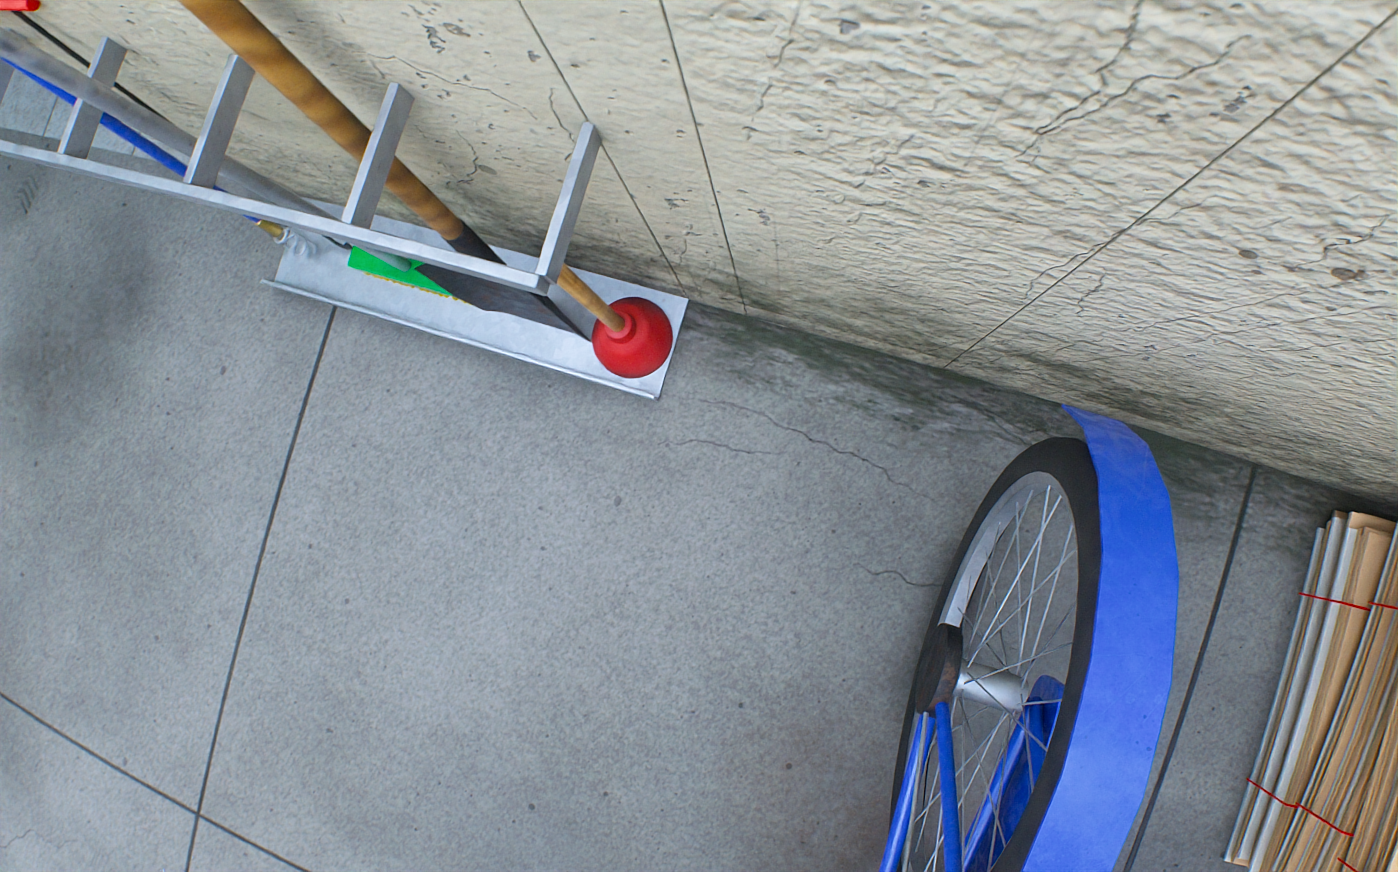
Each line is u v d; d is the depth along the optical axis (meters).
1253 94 0.315
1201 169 0.395
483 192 0.941
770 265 0.876
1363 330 0.506
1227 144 0.361
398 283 1.299
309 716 1.278
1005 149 0.451
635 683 1.199
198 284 1.370
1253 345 0.622
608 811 1.191
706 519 1.199
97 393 1.392
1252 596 1.069
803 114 0.490
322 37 0.583
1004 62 0.365
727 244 0.849
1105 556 0.571
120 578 1.356
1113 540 0.581
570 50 0.497
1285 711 1.013
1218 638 1.073
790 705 1.161
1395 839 0.726
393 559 1.273
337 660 1.277
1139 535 0.587
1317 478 1.035
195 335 1.363
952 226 0.598
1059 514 1.121
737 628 1.181
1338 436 0.791
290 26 0.576
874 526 1.161
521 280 0.615
